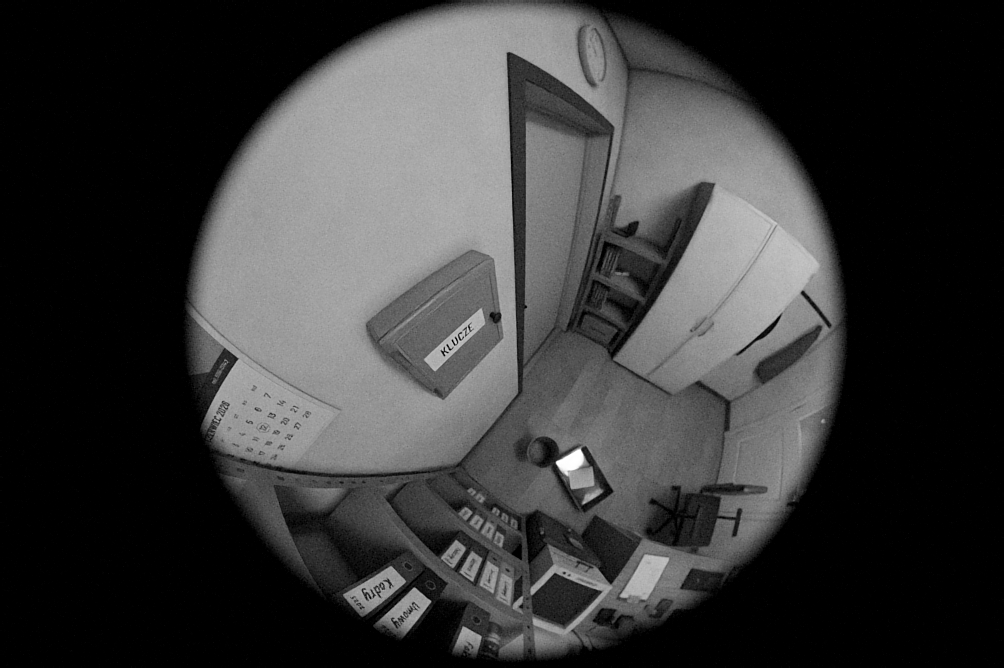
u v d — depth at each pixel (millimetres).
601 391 1754
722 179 512
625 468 1236
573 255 1488
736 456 808
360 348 287
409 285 330
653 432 1406
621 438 1425
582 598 245
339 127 82
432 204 277
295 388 175
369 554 189
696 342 1083
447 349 408
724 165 437
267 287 105
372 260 241
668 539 656
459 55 90
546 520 907
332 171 115
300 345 176
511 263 594
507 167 354
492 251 488
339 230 171
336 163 113
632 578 286
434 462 858
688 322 1058
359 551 184
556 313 2077
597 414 1606
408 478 614
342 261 197
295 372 174
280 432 143
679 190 801
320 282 178
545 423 1589
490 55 112
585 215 1171
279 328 136
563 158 715
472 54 98
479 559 356
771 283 430
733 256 579
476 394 886
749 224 405
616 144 790
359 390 314
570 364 1976
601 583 281
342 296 220
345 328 245
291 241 116
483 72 140
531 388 1820
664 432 1381
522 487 1223
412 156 192
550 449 1420
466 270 361
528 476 1285
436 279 347
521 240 558
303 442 193
